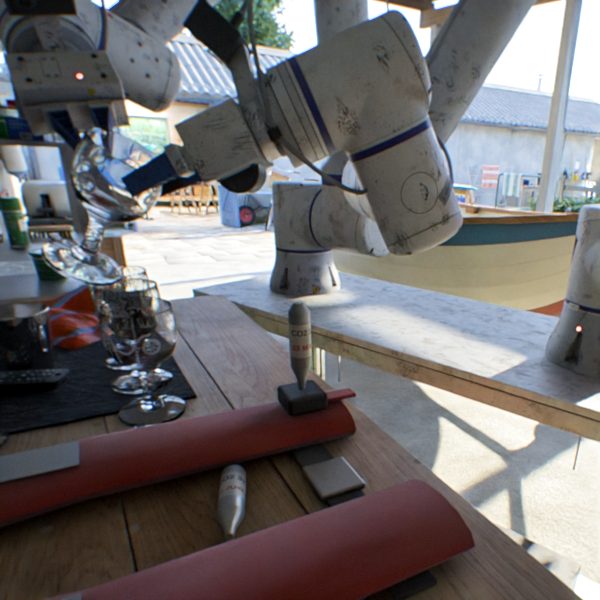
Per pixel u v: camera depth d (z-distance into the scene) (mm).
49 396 705
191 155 494
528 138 12672
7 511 445
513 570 440
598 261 841
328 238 1243
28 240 1885
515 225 2252
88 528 469
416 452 2258
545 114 13396
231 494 483
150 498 513
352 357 1071
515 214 3601
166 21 866
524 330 1138
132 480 499
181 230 8435
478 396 902
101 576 417
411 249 579
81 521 477
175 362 837
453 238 2434
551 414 824
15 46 581
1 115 1619
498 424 2532
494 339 1071
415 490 474
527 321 1206
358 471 571
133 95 754
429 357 957
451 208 572
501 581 428
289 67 494
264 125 513
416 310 1258
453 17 575
